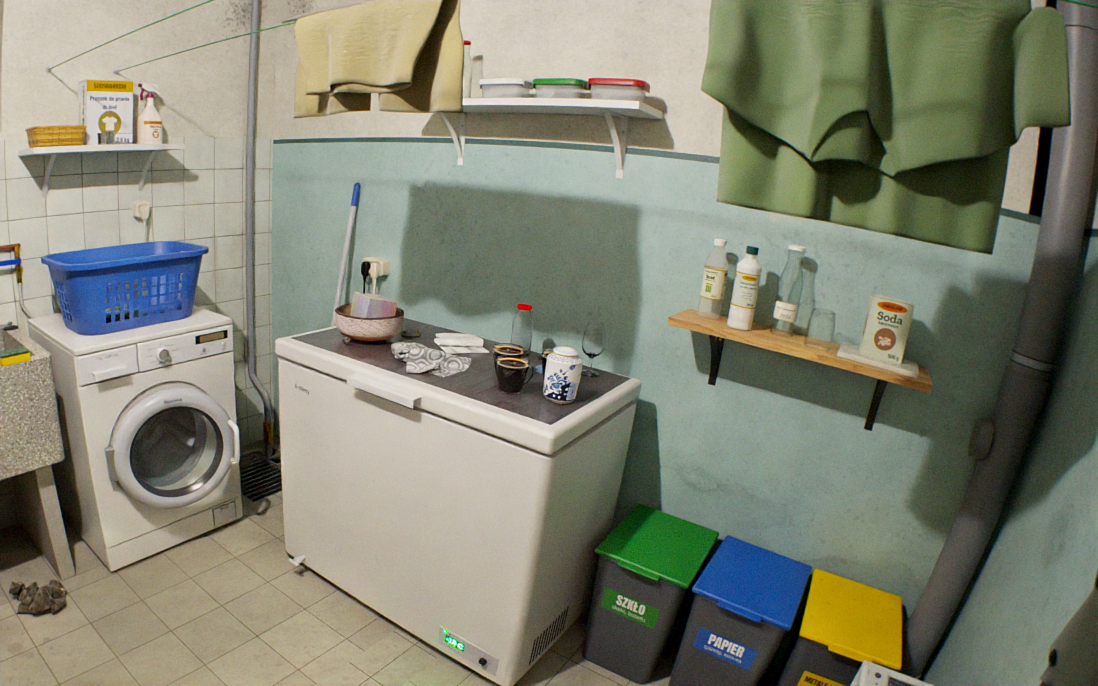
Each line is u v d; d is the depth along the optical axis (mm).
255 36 2441
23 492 2039
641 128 1664
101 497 1928
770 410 1605
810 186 780
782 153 813
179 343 2024
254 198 2753
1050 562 798
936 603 1238
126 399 1922
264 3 2461
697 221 1628
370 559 1882
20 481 2030
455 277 2242
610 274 1847
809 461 1553
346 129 2423
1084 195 848
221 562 2174
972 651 1044
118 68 2078
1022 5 493
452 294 2269
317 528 2031
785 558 1596
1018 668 771
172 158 2379
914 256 1254
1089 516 691
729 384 1673
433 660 1782
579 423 1444
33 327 2018
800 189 792
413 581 1773
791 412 1565
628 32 1603
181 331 2020
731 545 1668
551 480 1406
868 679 1040
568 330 1990
